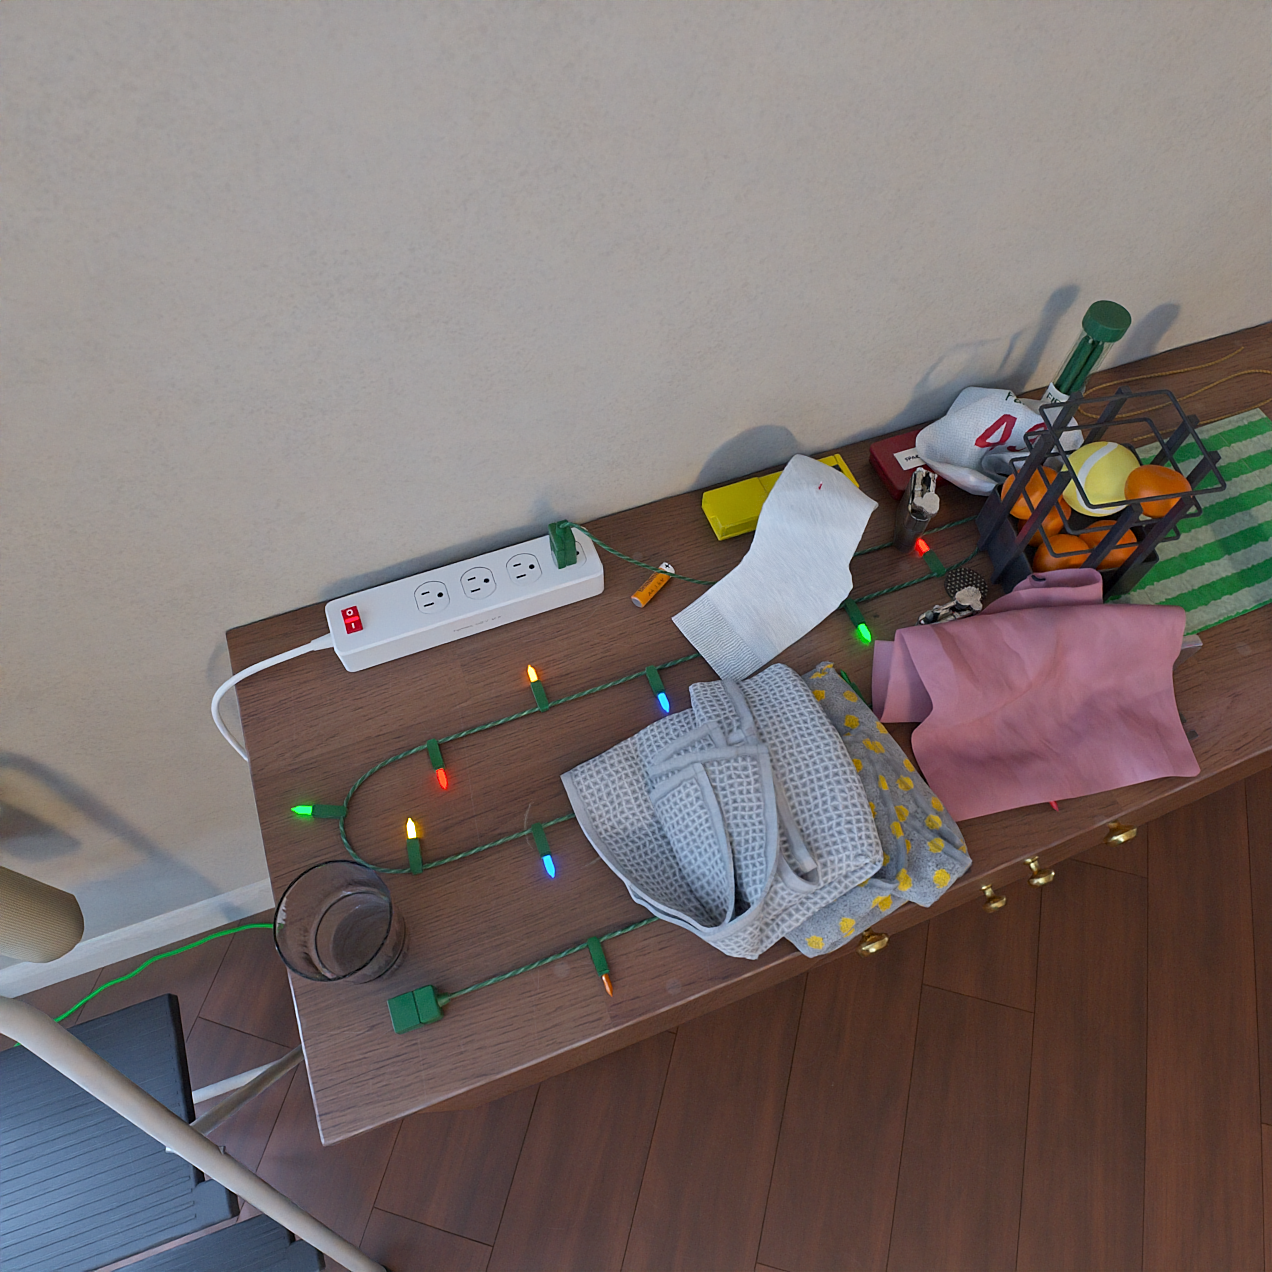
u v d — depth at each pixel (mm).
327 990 648
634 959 664
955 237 712
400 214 520
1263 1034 1373
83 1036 921
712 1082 1332
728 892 636
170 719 886
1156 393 729
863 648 798
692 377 742
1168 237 815
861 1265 1218
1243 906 1473
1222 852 1519
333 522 729
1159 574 841
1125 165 710
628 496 854
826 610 796
